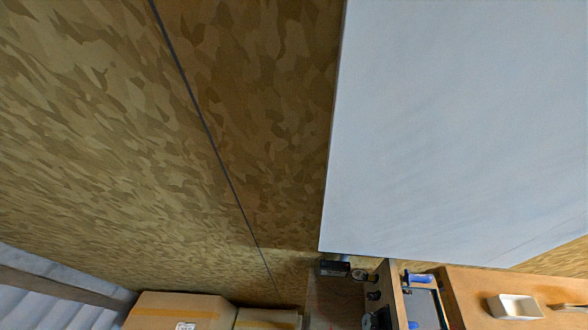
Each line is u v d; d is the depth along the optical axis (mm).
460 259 318
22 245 542
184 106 225
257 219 409
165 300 762
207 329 729
